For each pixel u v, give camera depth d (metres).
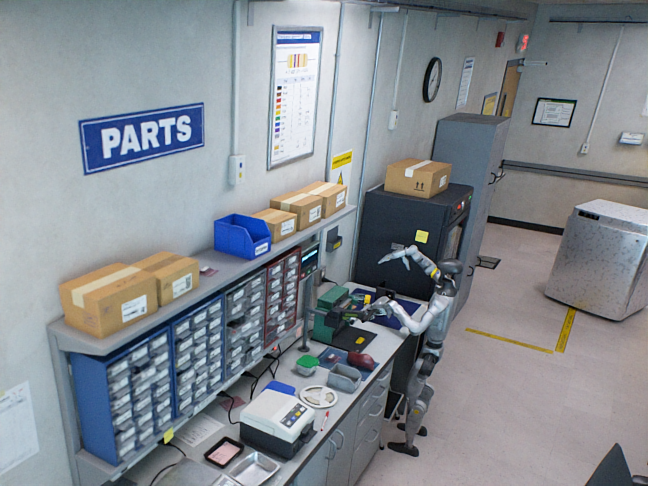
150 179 1.925
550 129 7.180
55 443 1.903
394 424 3.891
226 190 2.328
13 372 1.666
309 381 2.748
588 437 3.807
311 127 2.787
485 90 5.699
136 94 1.761
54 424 1.873
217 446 2.292
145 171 1.893
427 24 3.756
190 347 2.047
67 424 1.869
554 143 7.216
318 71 2.672
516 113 7.319
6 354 1.626
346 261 3.748
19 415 1.731
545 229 7.670
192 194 2.144
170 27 1.801
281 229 2.393
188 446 2.307
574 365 4.628
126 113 1.744
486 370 4.534
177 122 1.951
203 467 2.081
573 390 4.304
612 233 5.076
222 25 2.011
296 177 2.813
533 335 5.073
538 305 5.632
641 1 5.733
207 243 2.322
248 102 2.281
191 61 1.929
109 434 1.813
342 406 2.571
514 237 7.482
